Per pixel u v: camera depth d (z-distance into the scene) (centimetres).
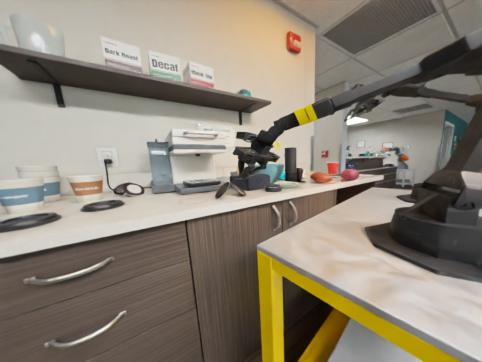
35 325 29.5
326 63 179.7
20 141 59.2
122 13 69.5
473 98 49.4
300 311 73.0
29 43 57.7
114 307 35.5
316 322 78.8
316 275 24.2
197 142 59.3
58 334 31.2
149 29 74.9
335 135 242.9
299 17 120.2
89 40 65.3
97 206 40.8
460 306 18.4
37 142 61.3
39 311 29.5
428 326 16.4
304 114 31.9
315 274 24.4
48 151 63.1
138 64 62.4
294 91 126.1
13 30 55.6
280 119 35.6
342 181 77.5
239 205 46.0
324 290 23.7
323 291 23.8
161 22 77.0
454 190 53.7
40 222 31.7
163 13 77.0
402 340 17.6
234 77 99.2
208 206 41.3
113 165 73.5
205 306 47.3
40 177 51.4
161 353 42.1
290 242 34.1
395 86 29.2
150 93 72.4
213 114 95.1
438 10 119.2
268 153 45.8
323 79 215.6
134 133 76.5
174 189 64.7
